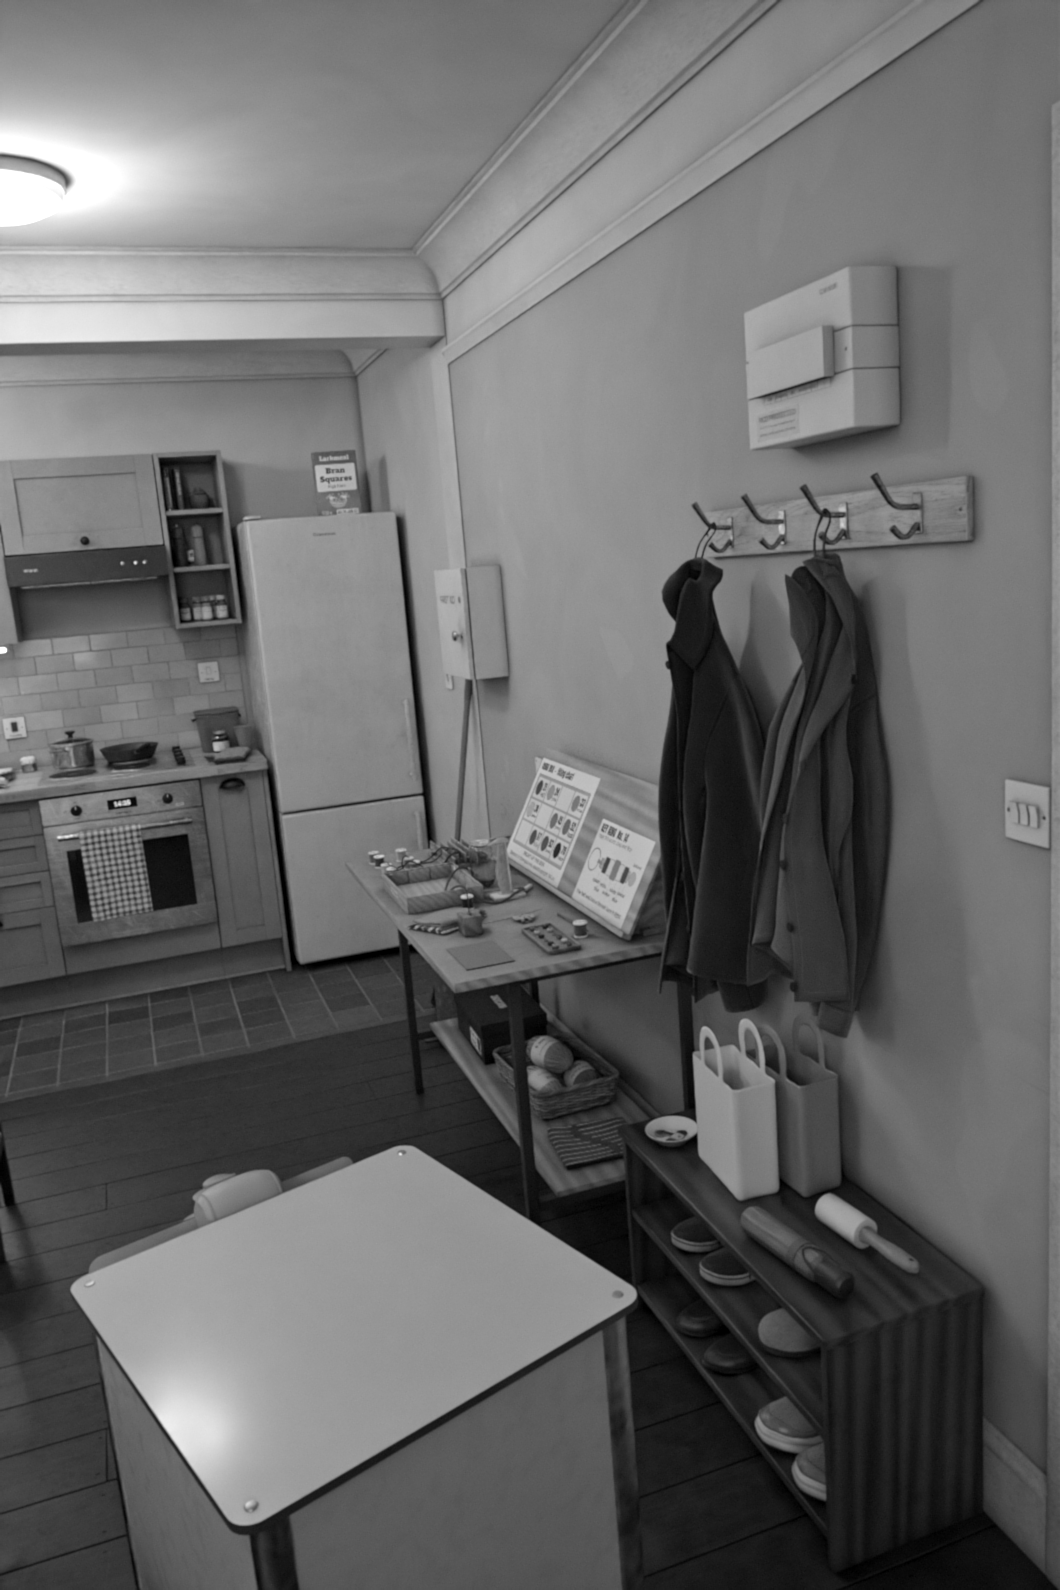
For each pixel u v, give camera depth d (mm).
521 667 3628
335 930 4890
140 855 4539
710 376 2305
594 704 3108
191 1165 3323
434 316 3865
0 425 4768
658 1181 2497
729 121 2116
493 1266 1234
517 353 3289
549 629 3350
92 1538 2025
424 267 3779
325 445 5213
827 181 1873
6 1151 3496
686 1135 2392
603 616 2970
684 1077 2703
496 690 3903
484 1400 1070
